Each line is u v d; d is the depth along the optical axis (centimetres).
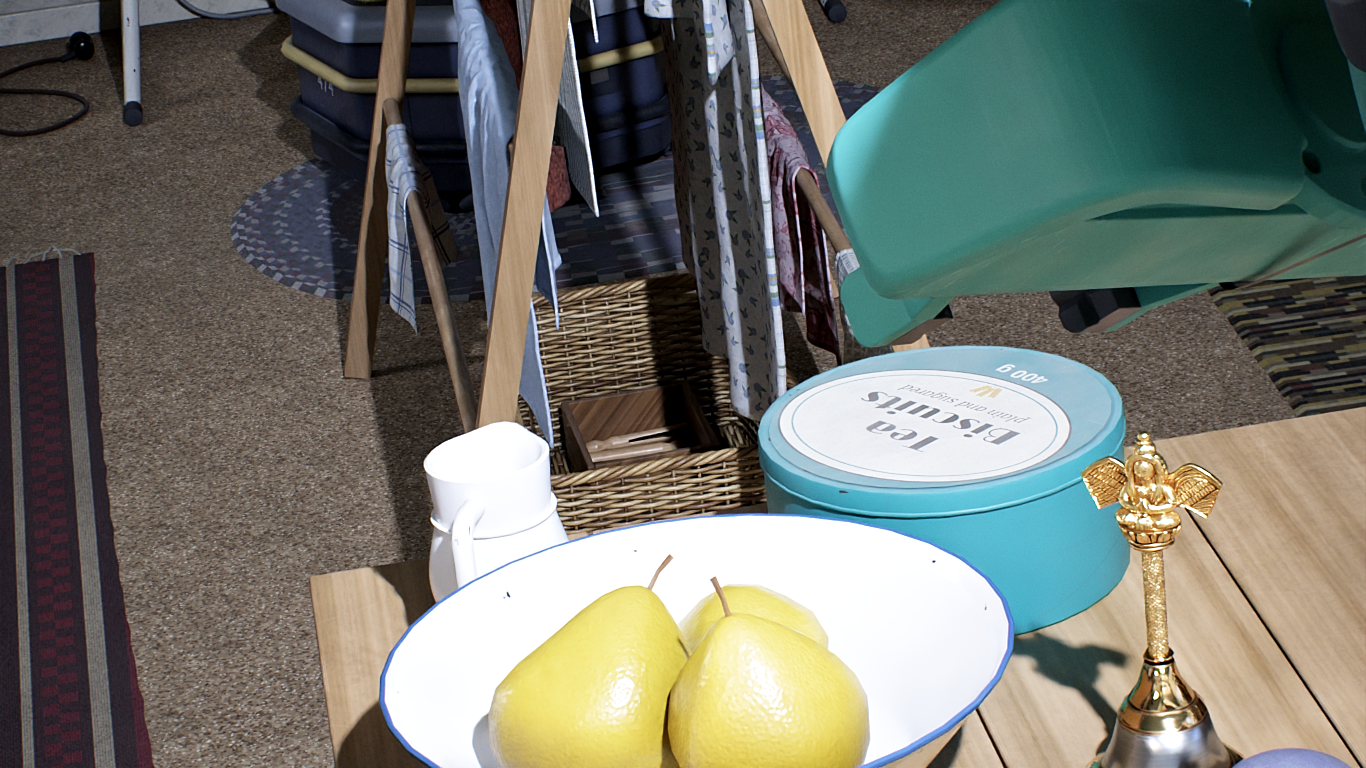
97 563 372.3
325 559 368.6
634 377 383.9
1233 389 383.4
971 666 157.9
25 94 518.1
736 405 330.8
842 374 182.4
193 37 534.5
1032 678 168.2
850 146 79.9
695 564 168.7
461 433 393.8
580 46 446.5
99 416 408.2
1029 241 78.1
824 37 504.2
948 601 162.2
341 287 435.5
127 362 422.2
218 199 469.6
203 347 424.0
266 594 362.7
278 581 365.1
